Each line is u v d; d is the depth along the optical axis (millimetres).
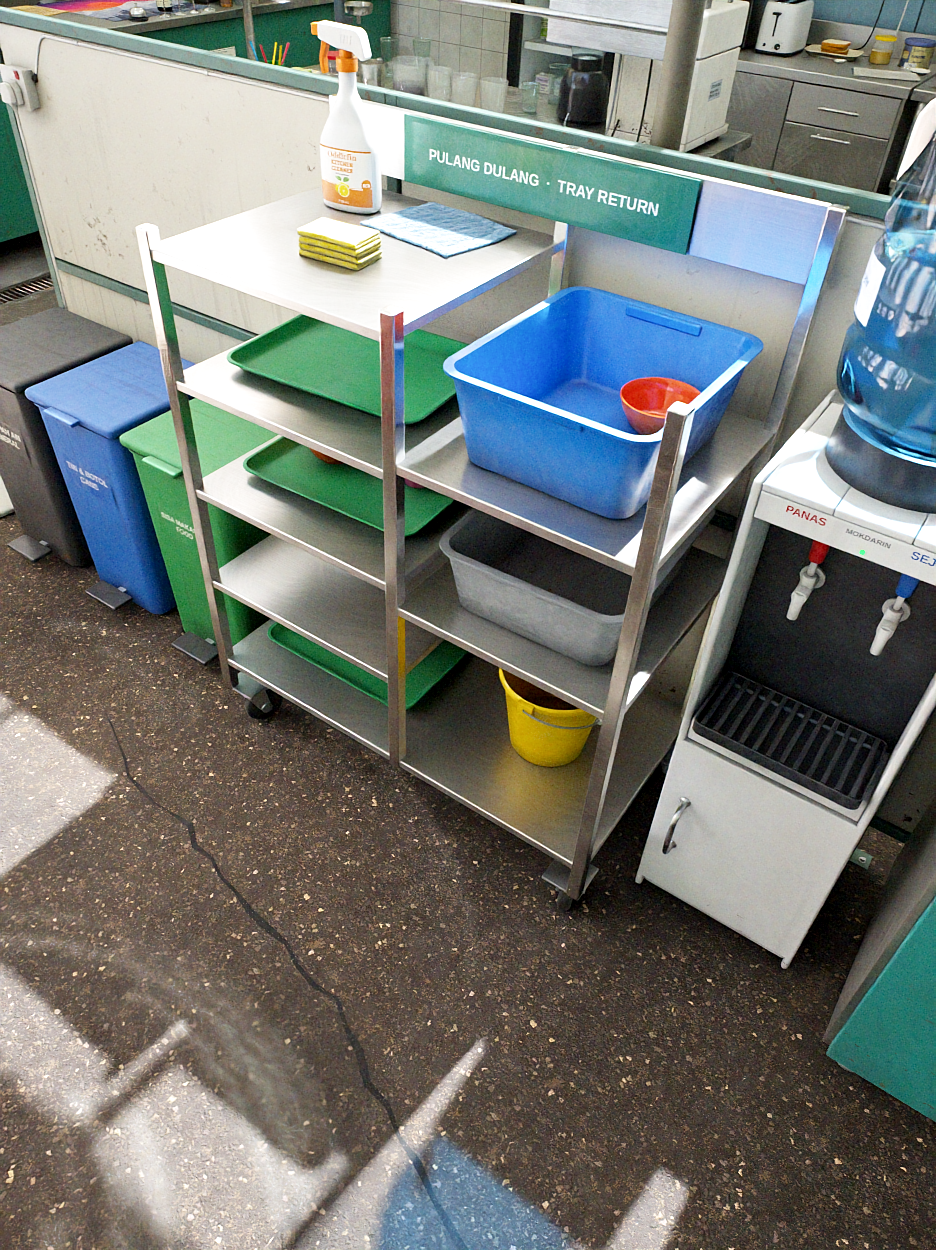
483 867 1877
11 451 2343
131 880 1824
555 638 1437
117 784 1999
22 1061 1558
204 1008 1637
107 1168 1442
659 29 2432
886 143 3784
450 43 5306
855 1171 1478
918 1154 1501
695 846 1670
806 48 4064
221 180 1938
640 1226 1409
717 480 1344
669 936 1776
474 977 1699
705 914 1814
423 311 1270
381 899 1814
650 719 1904
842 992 1581
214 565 1828
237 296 2103
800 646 1451
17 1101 1510
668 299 1499
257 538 2041
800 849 1517
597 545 1213
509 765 1798
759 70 3900
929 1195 1457
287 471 1748
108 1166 1444
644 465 1177
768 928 1674
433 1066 1576
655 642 1490
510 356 1381
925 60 3882
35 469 2319
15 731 2100
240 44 4579
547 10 2575
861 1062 1468
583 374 1546
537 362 1451
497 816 1706
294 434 1442
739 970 1729
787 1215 1427
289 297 1289
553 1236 1394
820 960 1750
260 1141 1479
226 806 1966
